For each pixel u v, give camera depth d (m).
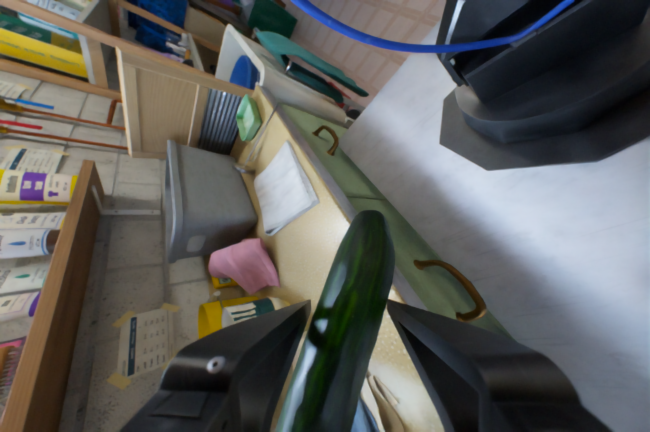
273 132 0.414
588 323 0.199
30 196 0.445
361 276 0.104
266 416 0.068
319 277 0.298
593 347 0.196
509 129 0.198
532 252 0.228
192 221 0.378
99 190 0.563
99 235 0.537
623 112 0.179
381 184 0.379
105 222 0.565
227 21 1.768
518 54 0.142
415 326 0.083
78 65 0.840
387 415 0.208
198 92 0.468
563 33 0.131
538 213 0.224
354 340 0.096
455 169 0.286
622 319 0.184
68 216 0.404
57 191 0.469
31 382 0.259
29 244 0.363
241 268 0.391
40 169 0.575
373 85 1.294
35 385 0.260
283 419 0.093
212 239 0.465
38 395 0.267
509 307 0.243
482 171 0.263
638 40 0.133
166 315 0.486
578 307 0.203
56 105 0.759
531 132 0.201
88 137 0.731
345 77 0.749
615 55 0.140
